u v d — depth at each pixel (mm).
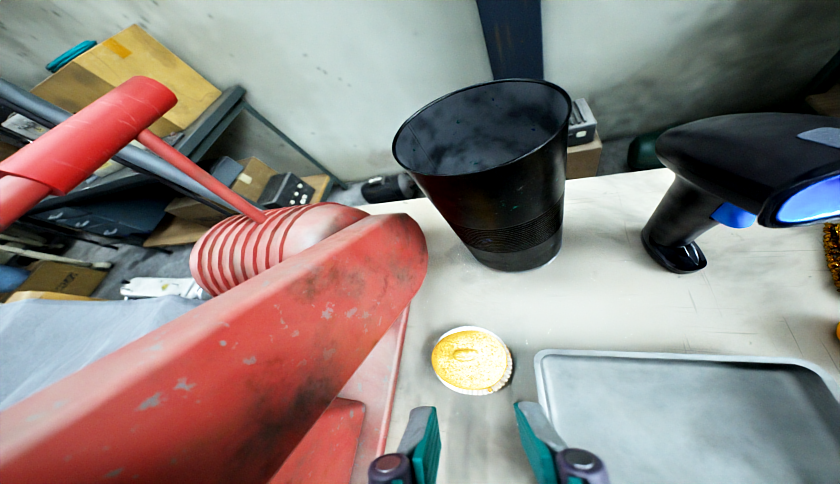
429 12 845
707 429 186
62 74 849
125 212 1566
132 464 79
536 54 815
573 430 210
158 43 971
